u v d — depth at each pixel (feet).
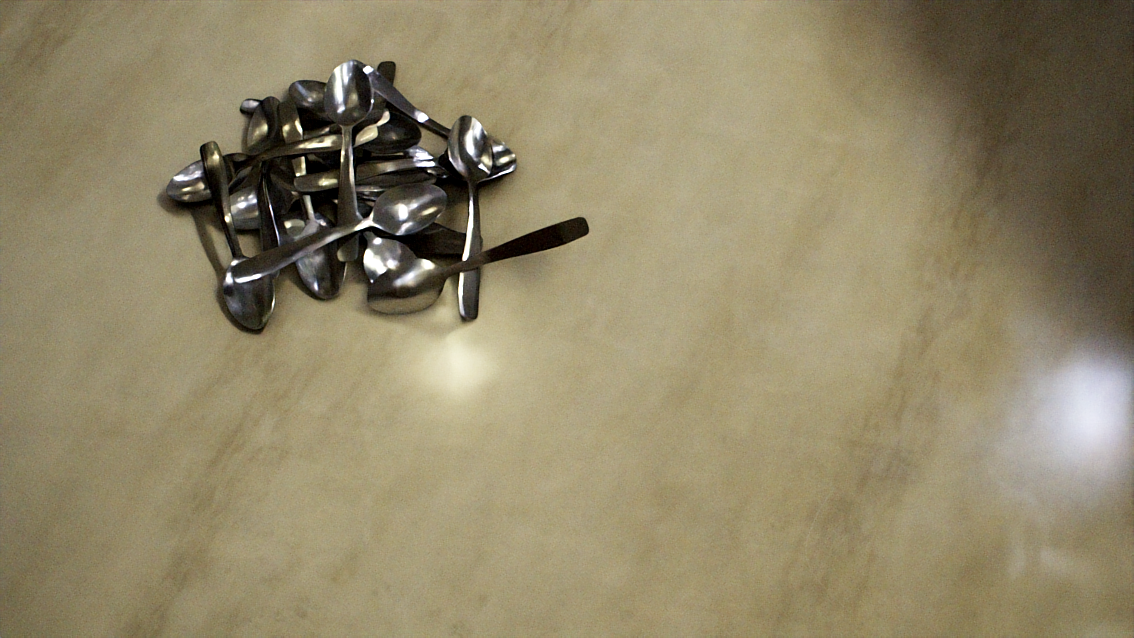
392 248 3.542
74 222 3.658
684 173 3.659
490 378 3.396
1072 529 3.161
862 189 3.615
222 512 3.257
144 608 3.154
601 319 3.462
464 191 3.658
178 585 3.176
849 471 3.247
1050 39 3.824
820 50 3.835
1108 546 3.139
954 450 3.262
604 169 3.675
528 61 3.855
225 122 3.794
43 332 3.504
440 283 3.478
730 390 3.357
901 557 3.144
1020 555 3.136
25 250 3.622
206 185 3.666
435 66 3.859
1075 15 3.860
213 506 3.265
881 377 3.358
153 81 3.871
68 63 3.912
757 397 3.346
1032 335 3.397
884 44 3.837
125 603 3.161
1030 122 3.695
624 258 3.543
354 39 3.915
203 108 3.820
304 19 3.956
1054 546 3.143
